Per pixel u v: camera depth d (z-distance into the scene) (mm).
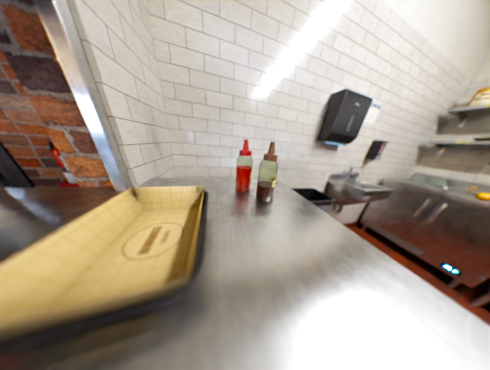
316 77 750
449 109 1182
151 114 483
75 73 230
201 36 532
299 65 694
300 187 1137
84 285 128
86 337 98
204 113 667
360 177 1344
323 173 1144
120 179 334
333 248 224
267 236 238
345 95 729
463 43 953
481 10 867
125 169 347
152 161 488
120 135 326
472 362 105
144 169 434
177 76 568
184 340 103
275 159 328
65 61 220
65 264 127
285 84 718
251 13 543
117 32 314
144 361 91
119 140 328
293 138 893
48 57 235
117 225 198
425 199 1130
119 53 321
